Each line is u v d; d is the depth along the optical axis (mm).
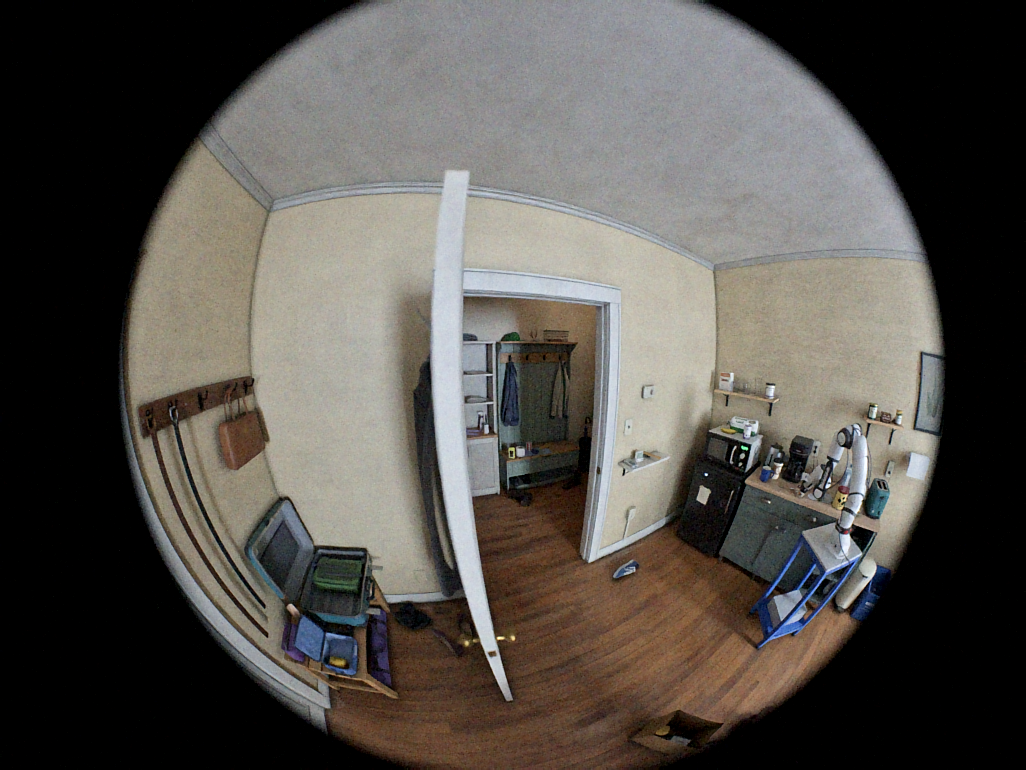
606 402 1575
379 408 1078
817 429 1076
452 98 462
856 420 717
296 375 885
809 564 599
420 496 1190
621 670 684
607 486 1655
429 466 830
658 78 312
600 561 1731
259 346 770
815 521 695
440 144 709
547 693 579
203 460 318
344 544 1016
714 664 475
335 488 999
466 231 1136
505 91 459
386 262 1009
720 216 1080
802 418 1226
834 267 797
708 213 1093
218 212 260
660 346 1727
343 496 1019
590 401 3625
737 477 1407
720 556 1400
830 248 754
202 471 295
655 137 617
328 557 920
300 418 908
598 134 670
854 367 754
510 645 950
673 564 1532
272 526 661
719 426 1861
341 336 969
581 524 2277
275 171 437
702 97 321
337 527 1001
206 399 367
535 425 3291
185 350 261
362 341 1015
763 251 1318
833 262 793
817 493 683
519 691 595
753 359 1696
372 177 817
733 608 859
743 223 1057
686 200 1029
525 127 656
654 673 594
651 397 1742
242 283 602
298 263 814
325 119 339
